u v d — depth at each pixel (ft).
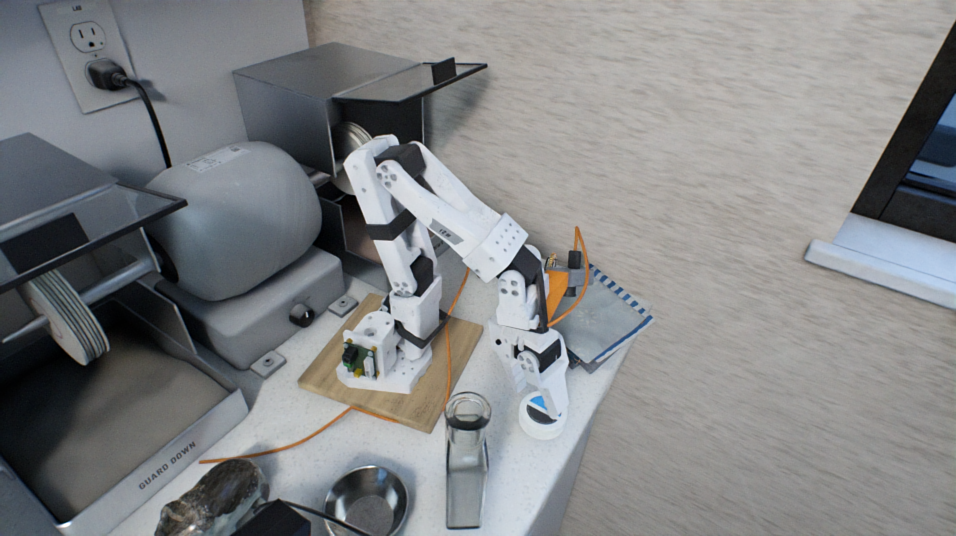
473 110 2.364
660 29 1.767
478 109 2.346
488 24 2.104
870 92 1.537
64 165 1.371
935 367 1.837
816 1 1.496
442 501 1.526
